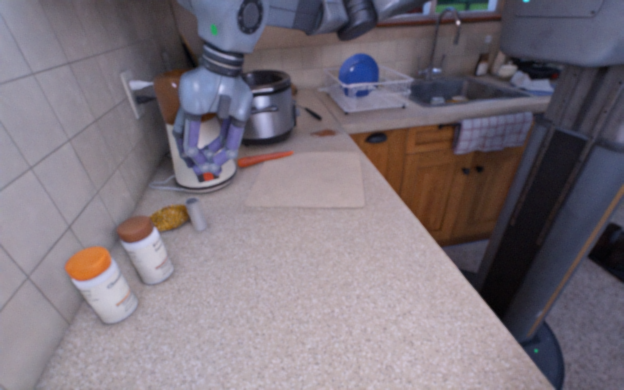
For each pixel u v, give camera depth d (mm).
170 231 622
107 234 573
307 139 1019
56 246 439
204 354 395
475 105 1256
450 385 350
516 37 593
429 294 460
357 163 840
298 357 386
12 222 372
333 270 510
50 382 374
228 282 498
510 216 915
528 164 826
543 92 1371
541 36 543
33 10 462
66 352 406
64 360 397
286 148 962
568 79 693
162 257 492
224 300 468
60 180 467
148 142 838
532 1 548
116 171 641
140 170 760
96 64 623
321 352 390
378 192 714
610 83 616
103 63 652
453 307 438
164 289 492
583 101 671
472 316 425
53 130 468
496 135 1227
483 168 1394
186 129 450
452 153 1348
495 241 995
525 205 858
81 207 508
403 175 1362
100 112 611
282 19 545
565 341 1294
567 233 757
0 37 394
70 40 545
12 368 344
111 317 433
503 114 1240
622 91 599
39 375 379
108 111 644
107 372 381
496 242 991
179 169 716
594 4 459
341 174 790
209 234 608
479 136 1215
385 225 607
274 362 382
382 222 616
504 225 946
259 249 563
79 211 501
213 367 380
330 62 1589
